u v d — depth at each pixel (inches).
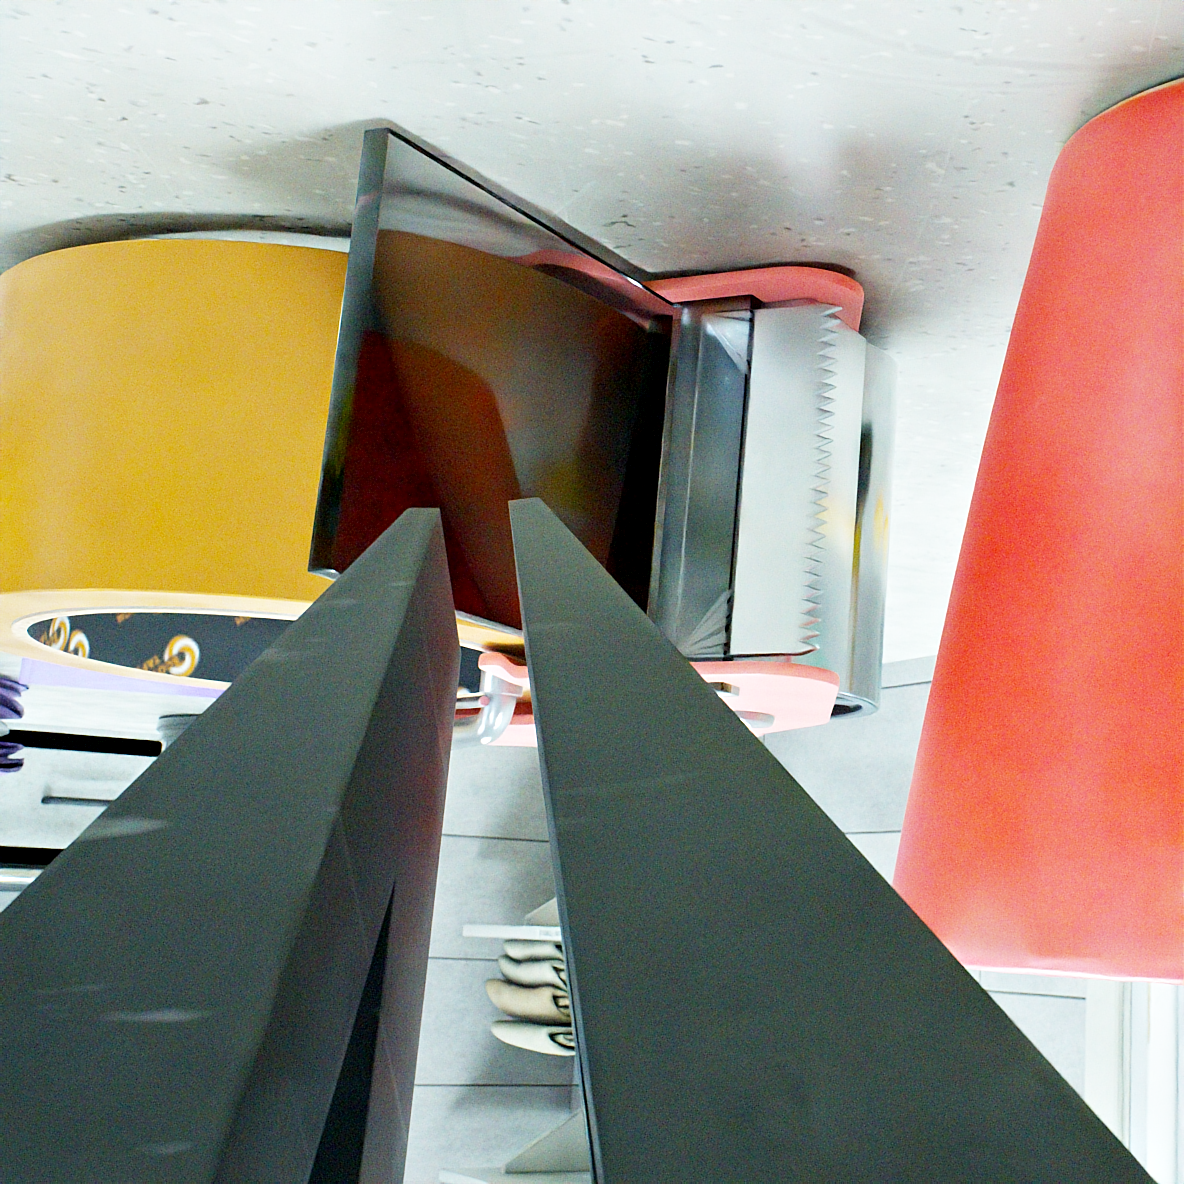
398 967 3.72
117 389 11.36
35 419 11.54
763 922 3.01
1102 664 8.15
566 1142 132.83
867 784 117.28
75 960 2.97
